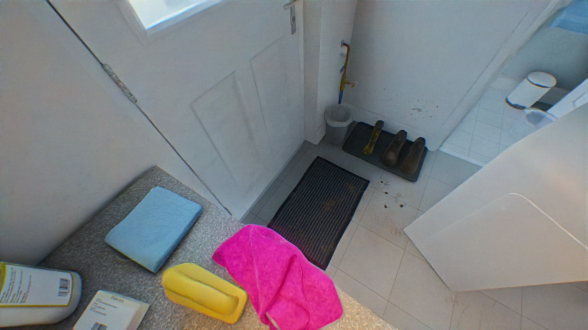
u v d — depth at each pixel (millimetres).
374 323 361
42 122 357
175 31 564
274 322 343
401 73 1393
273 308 357
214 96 773
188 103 690
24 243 406
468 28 1060
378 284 1173
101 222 468
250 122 1032
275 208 1434
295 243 1293
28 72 322
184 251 431
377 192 1491
